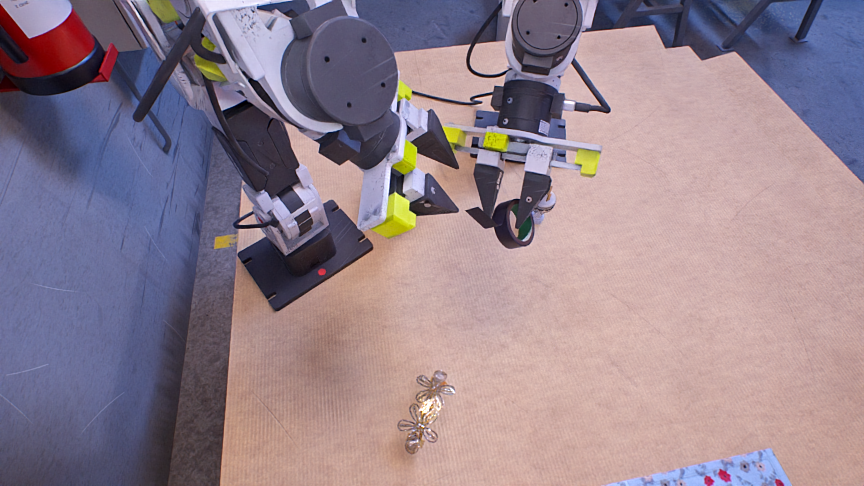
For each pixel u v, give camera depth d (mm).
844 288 664
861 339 619
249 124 465
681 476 521
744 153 823
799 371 593
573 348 609
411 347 609
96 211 944
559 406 566
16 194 744
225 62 255
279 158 509
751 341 616
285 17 278
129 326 996
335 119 238
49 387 749
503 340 615
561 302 649
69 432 777
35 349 733
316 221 600
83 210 904
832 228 727
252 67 242
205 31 256
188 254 1344
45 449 722
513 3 393
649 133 852
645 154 820
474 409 563
